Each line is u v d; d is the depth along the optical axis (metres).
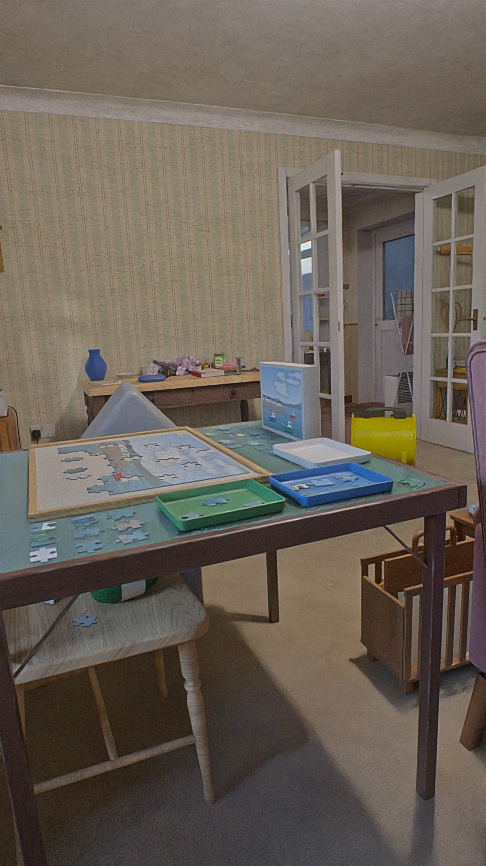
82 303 3.219
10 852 1.038
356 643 1.679
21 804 0.762
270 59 2.676
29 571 0.690
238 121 3.364
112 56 2.560
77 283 3.188
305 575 2.156
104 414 1.740
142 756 1.055
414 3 2.241
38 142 2.975
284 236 3.623
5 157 2.927
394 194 5.428
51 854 1.031
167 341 3.459
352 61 2.737
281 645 1.690
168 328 3.447
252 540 0.803
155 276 3.357
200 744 1.095
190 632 1.022
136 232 3.266
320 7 2.243
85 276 3.198
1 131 2.897
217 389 3.023
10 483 1.124
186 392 2.957
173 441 1.415
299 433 1.366
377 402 6.543
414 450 3.231
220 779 1.193
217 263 3.495
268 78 2.886
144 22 2.287
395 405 5.141
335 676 1.526
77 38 2.381
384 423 3.337
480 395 1.023
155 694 1.490
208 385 3.001
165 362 3.238
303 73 2.847
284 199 3.576
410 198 5.226
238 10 2.237
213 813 1.107
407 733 1.297
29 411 3.212
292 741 1.293
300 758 1.240
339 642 1.689
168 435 1.499
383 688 1.464
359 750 1.254
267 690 1.483
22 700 0.952
